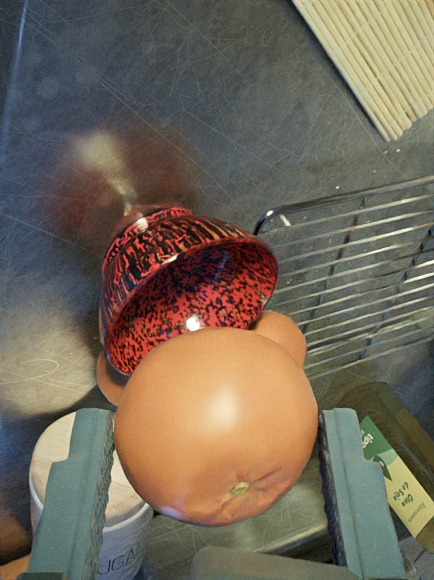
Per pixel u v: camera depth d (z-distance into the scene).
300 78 0.601
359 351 0.950
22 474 0.784
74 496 0.255
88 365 0.716
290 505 0.994
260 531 0.961
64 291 0.636
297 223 0.689
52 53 0.487
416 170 0.754
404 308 0.930
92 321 0.677
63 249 0.604
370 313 0.857
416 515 0.939
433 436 1.190
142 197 0.606
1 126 0.509
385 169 0.730
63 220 0.584
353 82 0.617
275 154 0.645
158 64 0.531
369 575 0.231
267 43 0.563
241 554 0.129
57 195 0.565
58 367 0.697
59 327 0.662
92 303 0.661
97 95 0.524
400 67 0.630
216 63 0.553
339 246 0.739
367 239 0.754
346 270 0.814
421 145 0.731
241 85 0.578
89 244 0.613
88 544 0.242
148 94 0.543
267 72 0.581
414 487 0.937
